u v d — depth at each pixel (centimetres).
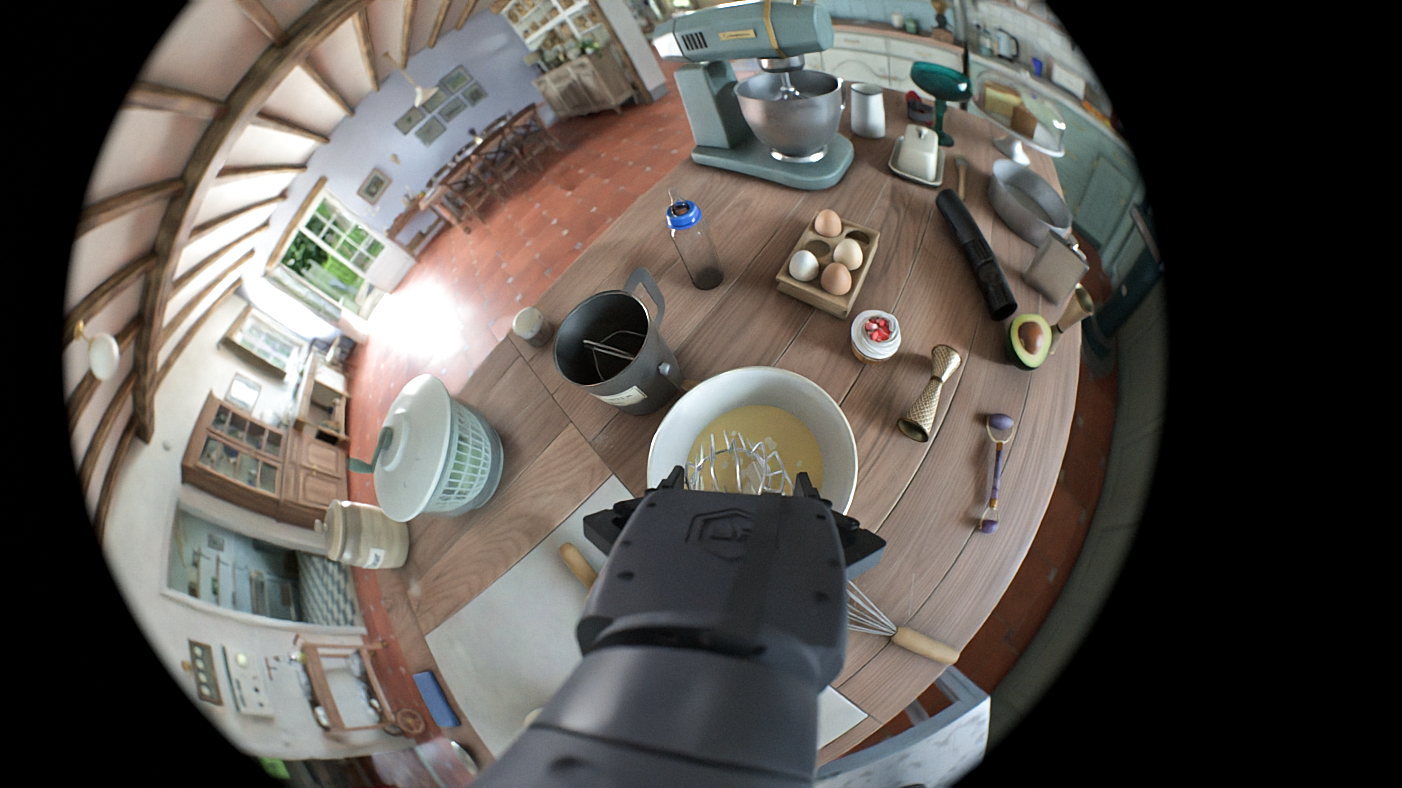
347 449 300.5
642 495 37.5
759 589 6.6
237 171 98.4
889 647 13.9
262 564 222.0
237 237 179.4
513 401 56.3
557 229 266.2
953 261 28.2
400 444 37.6
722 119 51.8
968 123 31.1
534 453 48.5
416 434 38.4
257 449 168.7
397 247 443.2
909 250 33.1
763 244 46.8
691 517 12.6
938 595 14.0
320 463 237.3
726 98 49.1
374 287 607.5
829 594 6.4
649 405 40.2
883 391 28.7
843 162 42.2
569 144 387.9
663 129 283.2
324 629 114.4
